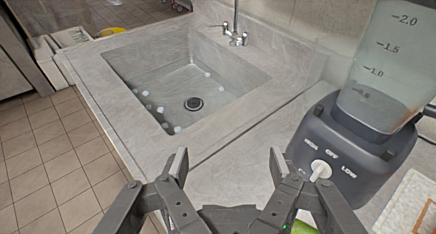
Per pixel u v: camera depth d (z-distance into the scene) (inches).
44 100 77.46
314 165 17.23
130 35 39.10
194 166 21.06
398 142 15.14
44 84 76.74
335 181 16.83
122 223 4.40
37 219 50.25
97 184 56.54
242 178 20.21
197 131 24.23
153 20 126.18
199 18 45.13
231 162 21.35
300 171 19.41
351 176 15.59
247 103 27.67
